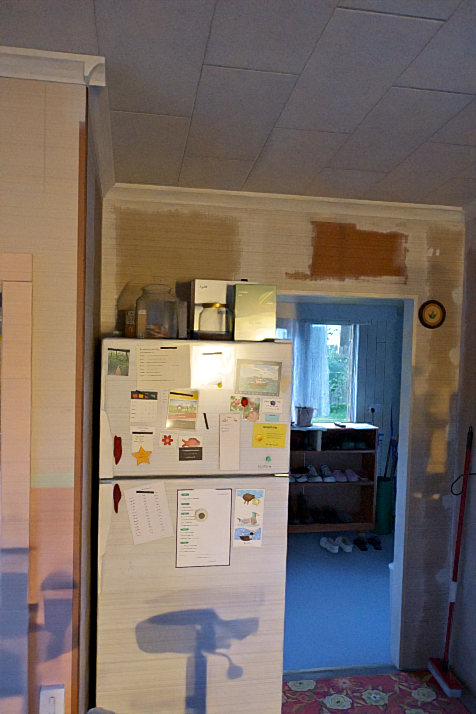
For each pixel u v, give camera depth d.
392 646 3.236
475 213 2.978
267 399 2.242
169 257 2.831
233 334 2.386
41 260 1.759
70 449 1.803
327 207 2.931
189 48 1.662
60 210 1.761
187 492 2.207
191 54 1.691
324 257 2.966
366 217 2.994
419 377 3.091
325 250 2.965
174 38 1.616
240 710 2.290
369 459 5.244
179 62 1.732
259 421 2.242
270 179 2.659
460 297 3.107
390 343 5.425
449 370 3.119
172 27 1.568
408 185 2.722
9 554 1.769
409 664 3.169
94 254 2.264
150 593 2.204
